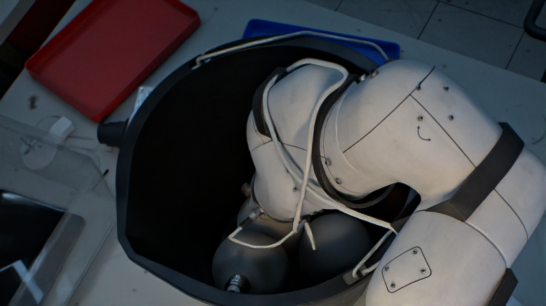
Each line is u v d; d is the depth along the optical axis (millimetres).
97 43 1050
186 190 784
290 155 530
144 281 901
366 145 417
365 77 426
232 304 593
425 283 395
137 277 904
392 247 425
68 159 982
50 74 1037
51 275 904
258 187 648
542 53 1924
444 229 405
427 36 1981
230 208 896
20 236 929
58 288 909
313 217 895
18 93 1033
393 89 396
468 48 1953
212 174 821
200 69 692
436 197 424
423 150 402
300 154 514
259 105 561
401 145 403
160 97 680
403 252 411
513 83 960
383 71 405
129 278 905
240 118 778
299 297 590
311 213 629
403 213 474
